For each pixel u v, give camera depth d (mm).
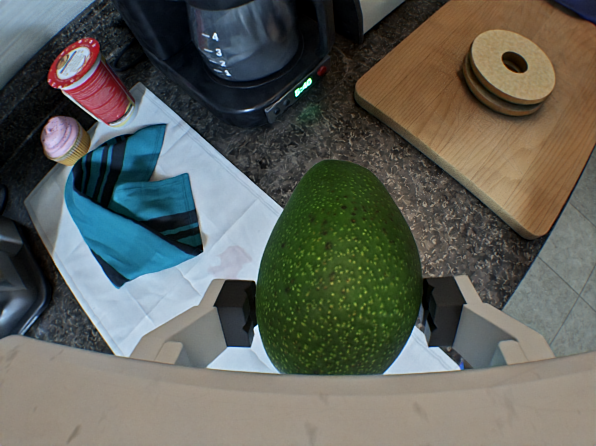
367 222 97
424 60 361
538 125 319
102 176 376
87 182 359
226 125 386
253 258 331
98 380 62
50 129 355
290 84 344
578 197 1169
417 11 412
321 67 357
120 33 441
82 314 335
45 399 56
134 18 309
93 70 309
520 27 365
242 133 379
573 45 348
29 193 398
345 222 96
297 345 87
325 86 387
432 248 314
